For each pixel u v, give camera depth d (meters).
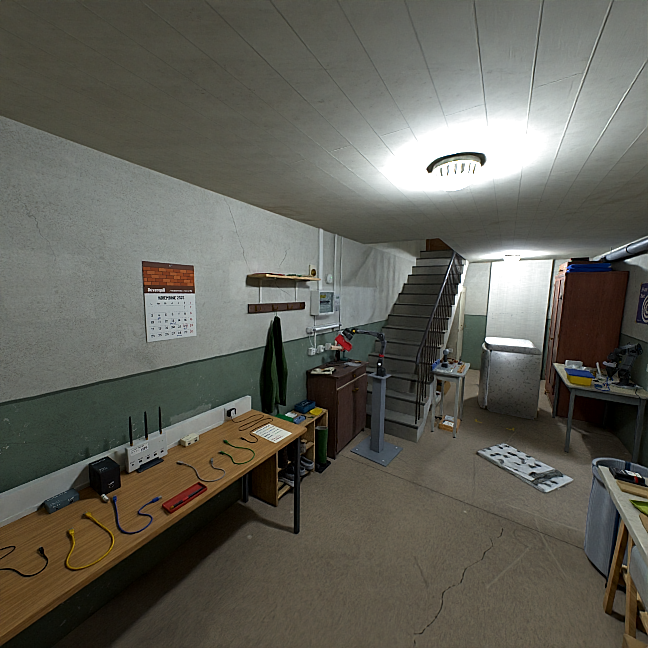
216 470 1.436
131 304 1.503
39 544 1.028
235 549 1.832
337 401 2.732
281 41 0.736
